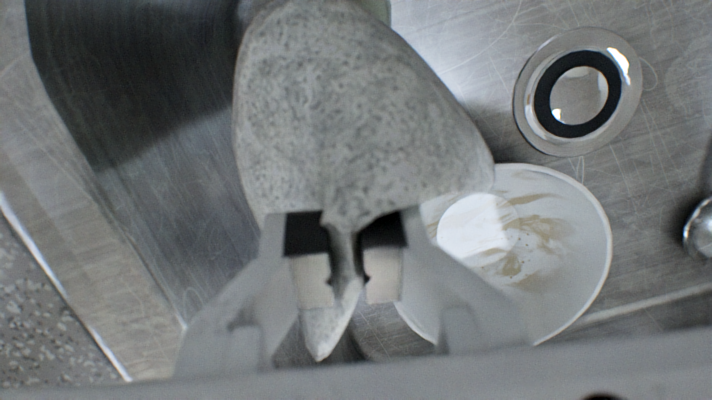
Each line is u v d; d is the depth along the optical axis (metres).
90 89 0.152
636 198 0.327
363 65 0.107
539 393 0.054
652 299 0.364
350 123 0.099
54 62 0.137
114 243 0.150
